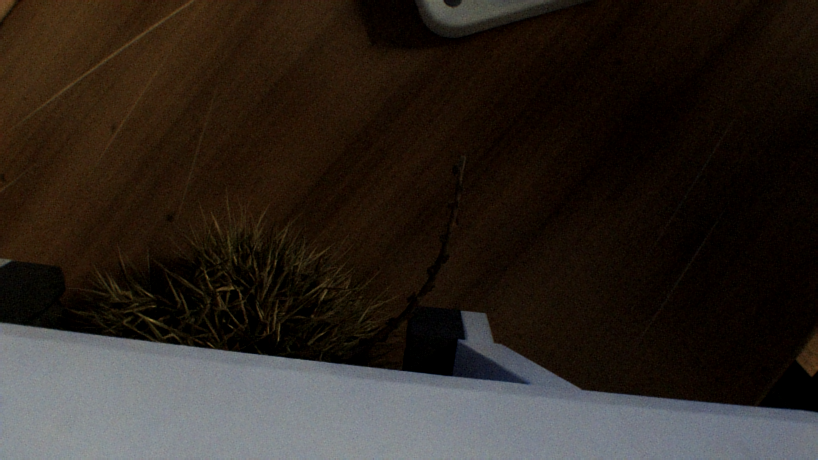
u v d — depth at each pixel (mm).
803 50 151
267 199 152
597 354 155
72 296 152
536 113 151
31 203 151
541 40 150
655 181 152
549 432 72
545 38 150
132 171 151
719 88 151
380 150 151
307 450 64
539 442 70
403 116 151
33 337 78
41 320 127
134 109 150
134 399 69
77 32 148
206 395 71
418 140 151
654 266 154
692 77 151
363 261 153
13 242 151
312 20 149
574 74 151
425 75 150
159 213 151
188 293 126
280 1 149
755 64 151
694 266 154
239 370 77
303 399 73
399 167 151
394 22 149
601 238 153
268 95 150
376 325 154
